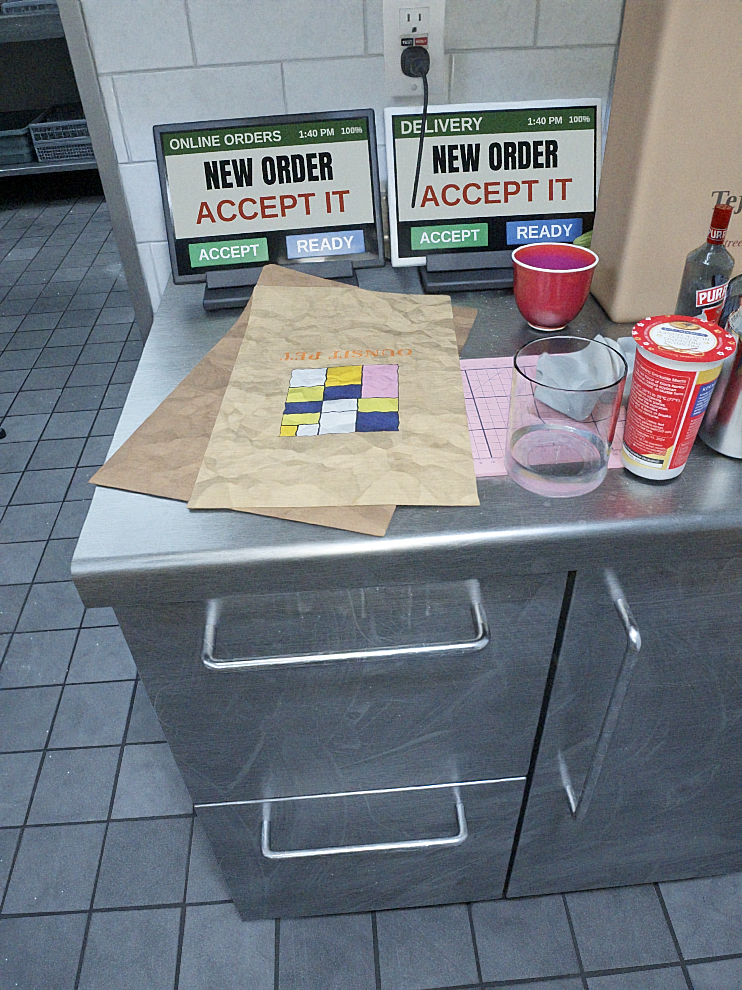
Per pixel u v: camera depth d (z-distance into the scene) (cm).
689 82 61.9
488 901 118.2
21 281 325.8
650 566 59.9
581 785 83.1
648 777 83.1
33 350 273.6
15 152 390.2
